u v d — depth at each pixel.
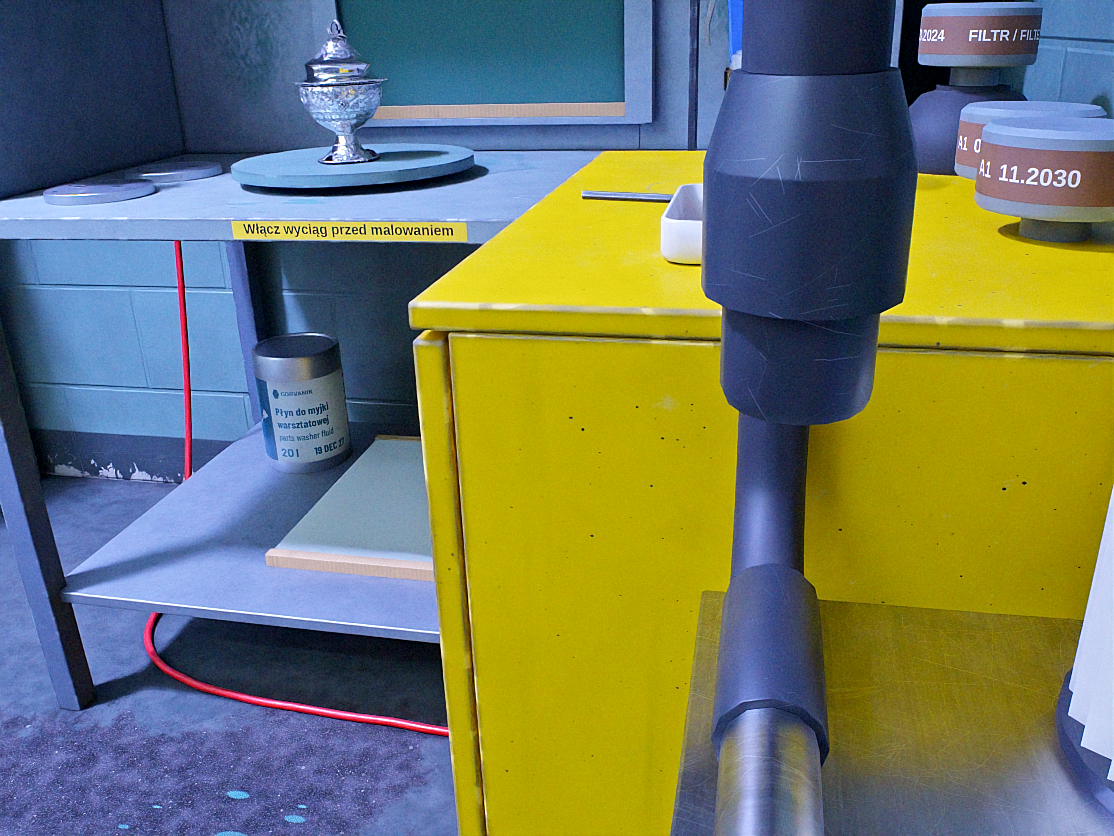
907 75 1.688
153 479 2.372
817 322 0.213
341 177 1.270
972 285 0.471
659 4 1.562
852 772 0.346
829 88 0.193
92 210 1.252
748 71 0.205
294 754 1.462
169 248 2.118
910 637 0.420
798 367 0.217
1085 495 0.438
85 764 1.448
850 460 0.455
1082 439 0.428
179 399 2.265
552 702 0.546
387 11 1.629
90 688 1.586
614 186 0.786
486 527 0.510
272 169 1.339
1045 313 0.424
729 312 0.226
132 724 1.533
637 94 1.584
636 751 0.547
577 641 0.526
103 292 2.196
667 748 0.542
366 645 1.721
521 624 0.530
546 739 0.557
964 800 0.331
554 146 1.685
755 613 0.374
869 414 0.444
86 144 1.556
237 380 2.212
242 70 1.746
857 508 0.463
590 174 0.853
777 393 0.222
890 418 0.443
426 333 0.489
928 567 0.467
